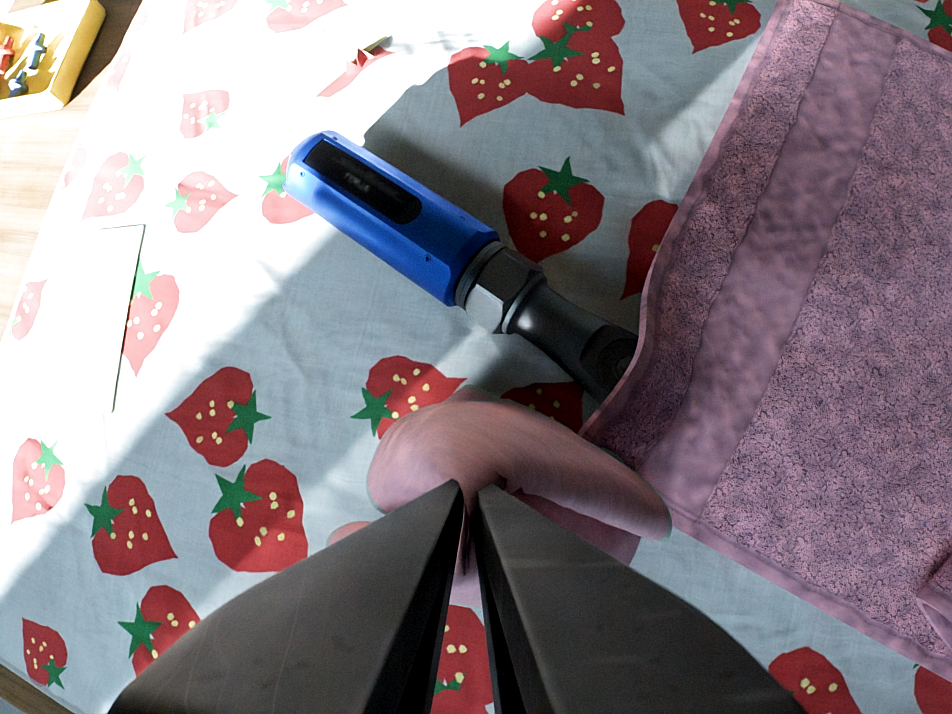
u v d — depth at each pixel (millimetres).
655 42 311
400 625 54
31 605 296
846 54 286
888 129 272
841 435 243
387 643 51
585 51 317
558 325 248
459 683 251
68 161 372
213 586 281
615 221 290
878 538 230
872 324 252
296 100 344
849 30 289
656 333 242
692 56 306
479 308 259
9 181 382
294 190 289
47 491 312
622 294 281
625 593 60
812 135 279
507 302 249
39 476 315
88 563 296
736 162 283
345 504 279
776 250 269
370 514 276
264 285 316
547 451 138
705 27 309
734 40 304
